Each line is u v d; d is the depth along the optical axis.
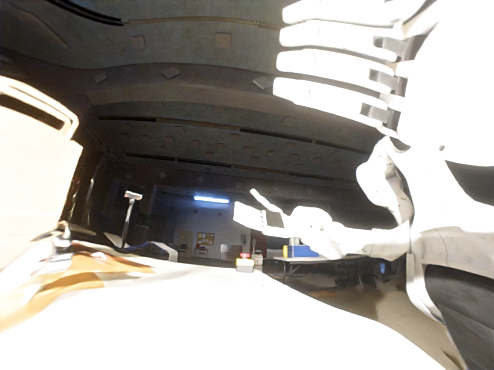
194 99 3.201
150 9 1.932
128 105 4.148
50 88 2.400
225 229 12.491
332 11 0.066
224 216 12.853
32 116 3.334
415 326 1.076
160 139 5.733
